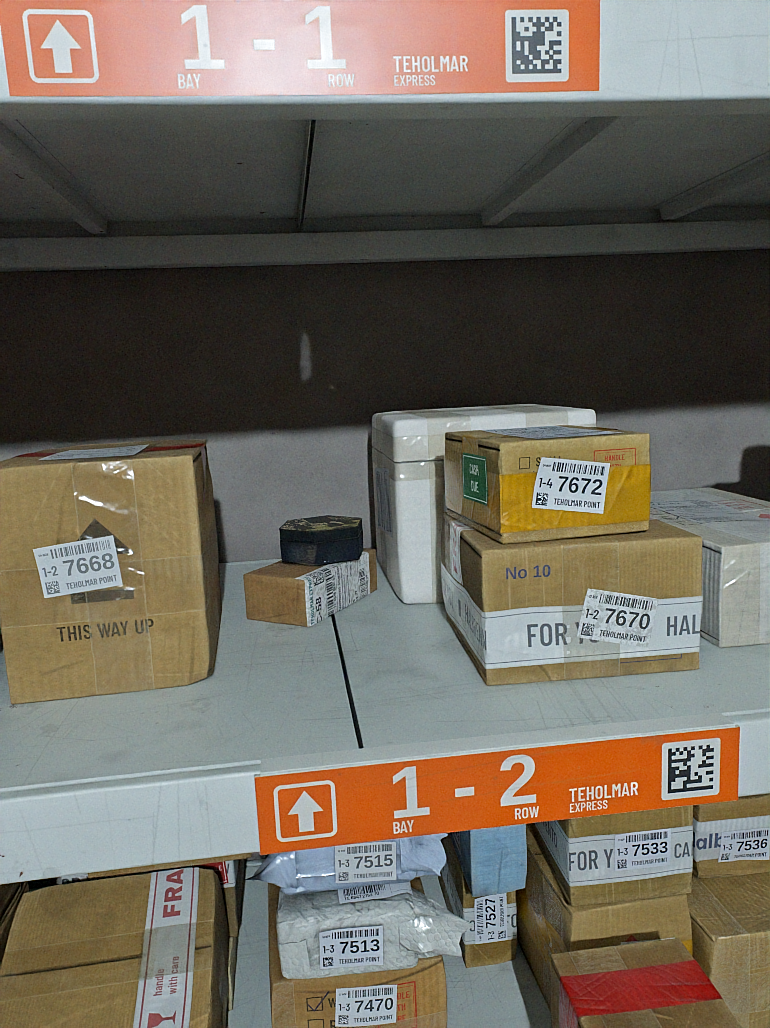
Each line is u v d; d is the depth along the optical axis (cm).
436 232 100.7
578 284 109.2
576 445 59.9
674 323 111.8
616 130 64.1
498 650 60.0
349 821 49.9
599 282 109.5
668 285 110.8
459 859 91.1
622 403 112.7
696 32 45.3
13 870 48.0
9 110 42.6
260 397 106.1
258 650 71.2
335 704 58.5
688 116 66.8
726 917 81.7
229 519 108.2
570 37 44.4
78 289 101.0
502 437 64.6
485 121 65.1
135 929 76.3
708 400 114.3
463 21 43.5
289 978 72.7
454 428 79.8
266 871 72.4
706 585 67.5
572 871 77.6
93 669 62.2
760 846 87.0
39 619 60.6
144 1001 71.2
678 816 77.9
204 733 54.8
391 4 42.9
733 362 113.9
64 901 78.5
